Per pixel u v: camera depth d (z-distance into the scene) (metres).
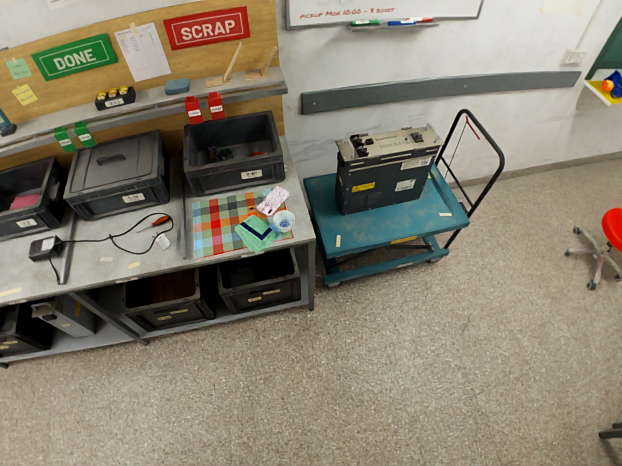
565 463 1.473
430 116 1.856
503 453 1.534
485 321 1.949
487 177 2.503
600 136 2.434
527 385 1.726
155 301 1.803
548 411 1.636
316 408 1.696
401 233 1.672
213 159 1.524
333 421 1.660
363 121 1.777
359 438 1.611
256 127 1.530
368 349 1.871
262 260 1.927
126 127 1.372
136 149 1.354
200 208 1.396
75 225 1.350
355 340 1.900
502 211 2.413
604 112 2.176
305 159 1.911
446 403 1.696
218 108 1.233
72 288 1.191
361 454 1.567
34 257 1.215
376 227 1.692
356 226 1.696
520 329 1.912
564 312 1.961
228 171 1.338
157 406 1.683
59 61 1.047
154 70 1.202
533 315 1.959
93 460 1.502
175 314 1.691
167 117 1.392
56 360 1.790
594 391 1.674
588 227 2.333
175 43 1.137
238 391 1.741
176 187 1.463
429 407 1.688
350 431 1.631
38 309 1.433
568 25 1.487
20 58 0.989
